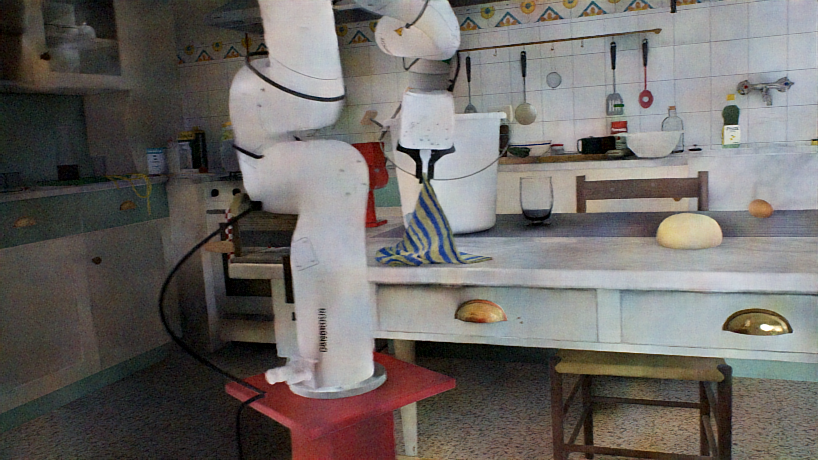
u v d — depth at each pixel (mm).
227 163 3496
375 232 1795
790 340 1143
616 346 1253
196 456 2383
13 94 3159
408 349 2050
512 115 3478
